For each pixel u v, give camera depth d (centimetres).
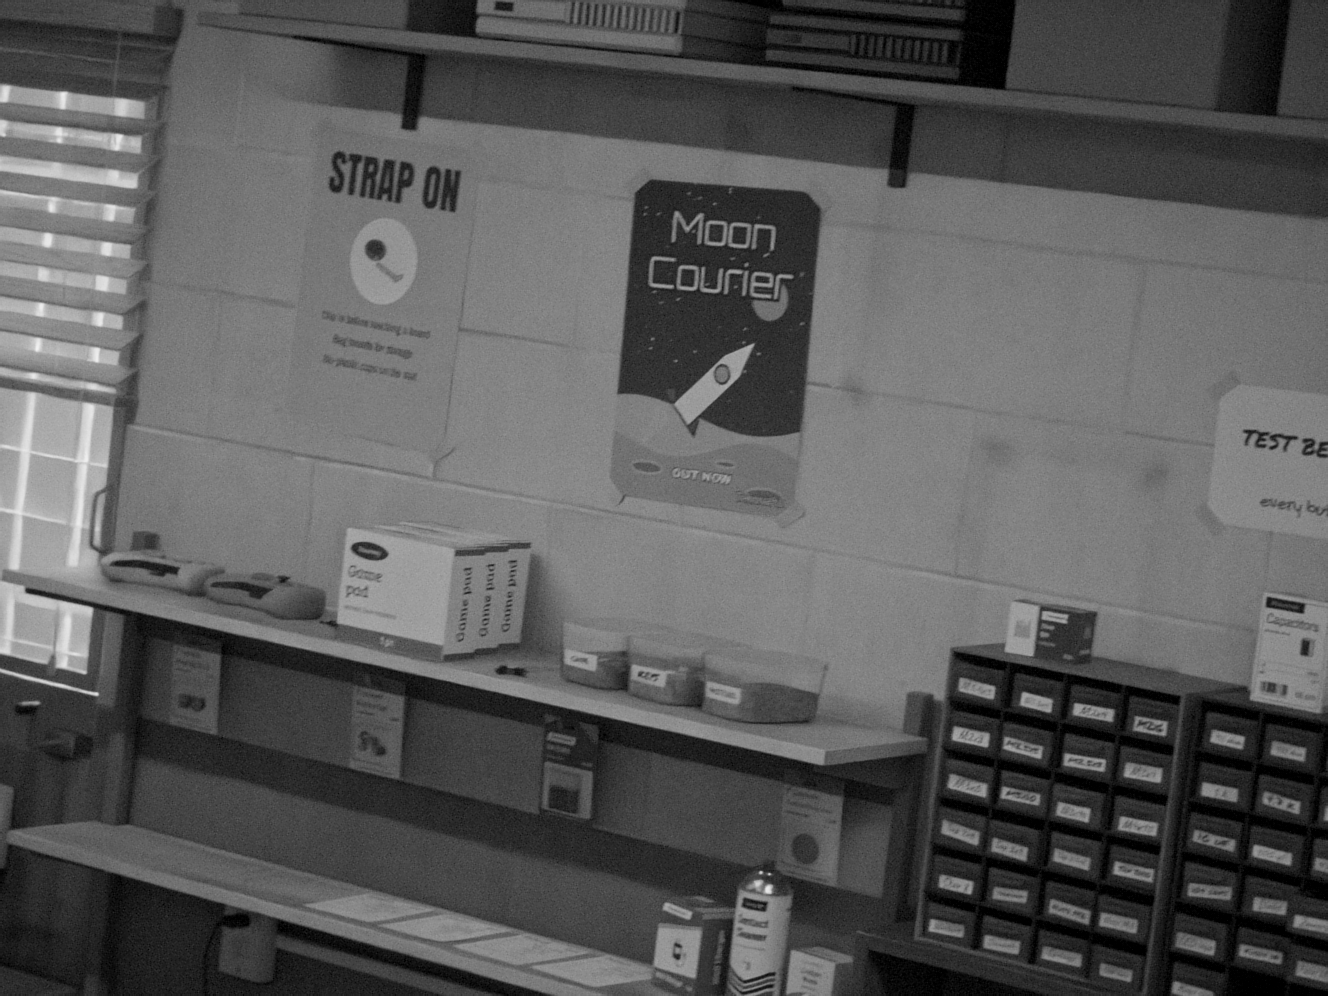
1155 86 396.9
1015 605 421.5
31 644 539.6
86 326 518.2
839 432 449.6
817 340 451.2
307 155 497.3
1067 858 413.8
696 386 461.3
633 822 467.4
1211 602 421.4
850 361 448.6
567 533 472.9
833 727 438.4
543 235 474.8
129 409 515.8
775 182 454.6
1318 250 413.6
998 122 436.7
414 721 487.4
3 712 530.5
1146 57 397.5
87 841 500.0
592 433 470.6
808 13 423.8
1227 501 419.9
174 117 510.6
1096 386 429.6
